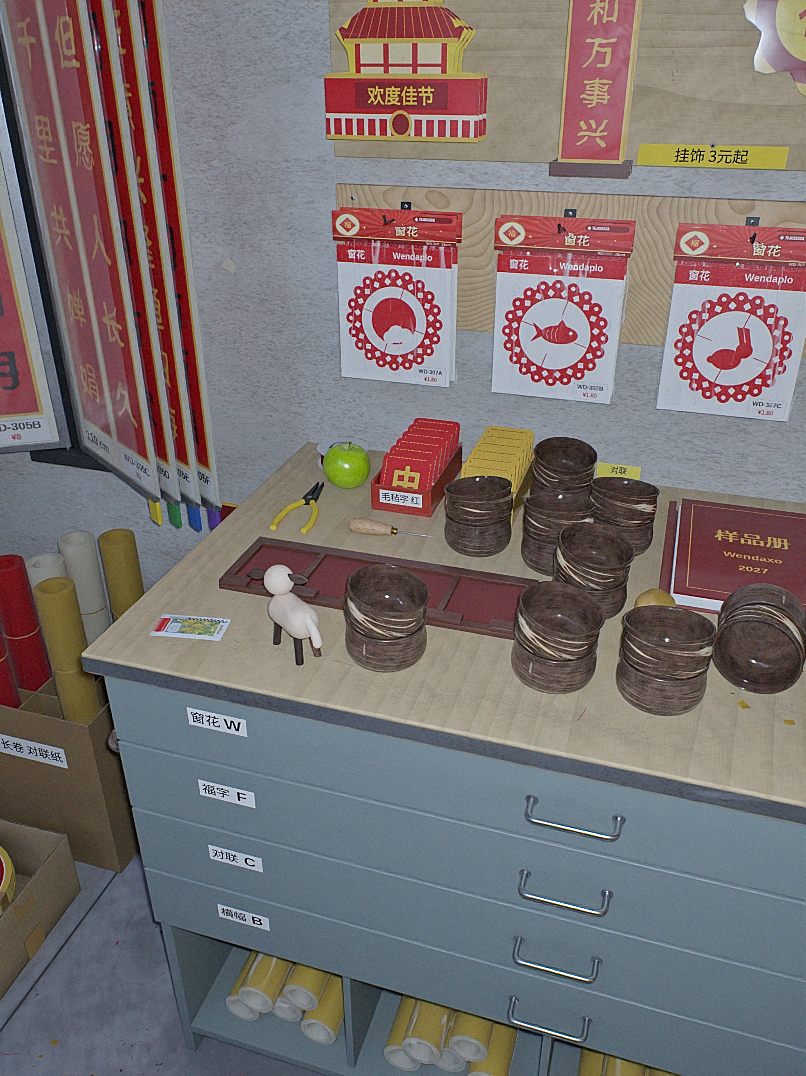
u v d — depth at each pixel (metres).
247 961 1.529
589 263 1.295
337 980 1.487
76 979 1.643
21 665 1.817
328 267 1.505
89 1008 1.593
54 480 1.920
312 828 1.129
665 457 1.481
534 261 1.318
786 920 0.961
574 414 1.494
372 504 1.422
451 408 1.558
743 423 1.416
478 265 1.413
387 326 1.436
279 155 1.441
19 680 1.841
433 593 1.188
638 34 1.184
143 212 1.358
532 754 0.942
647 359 1.415
